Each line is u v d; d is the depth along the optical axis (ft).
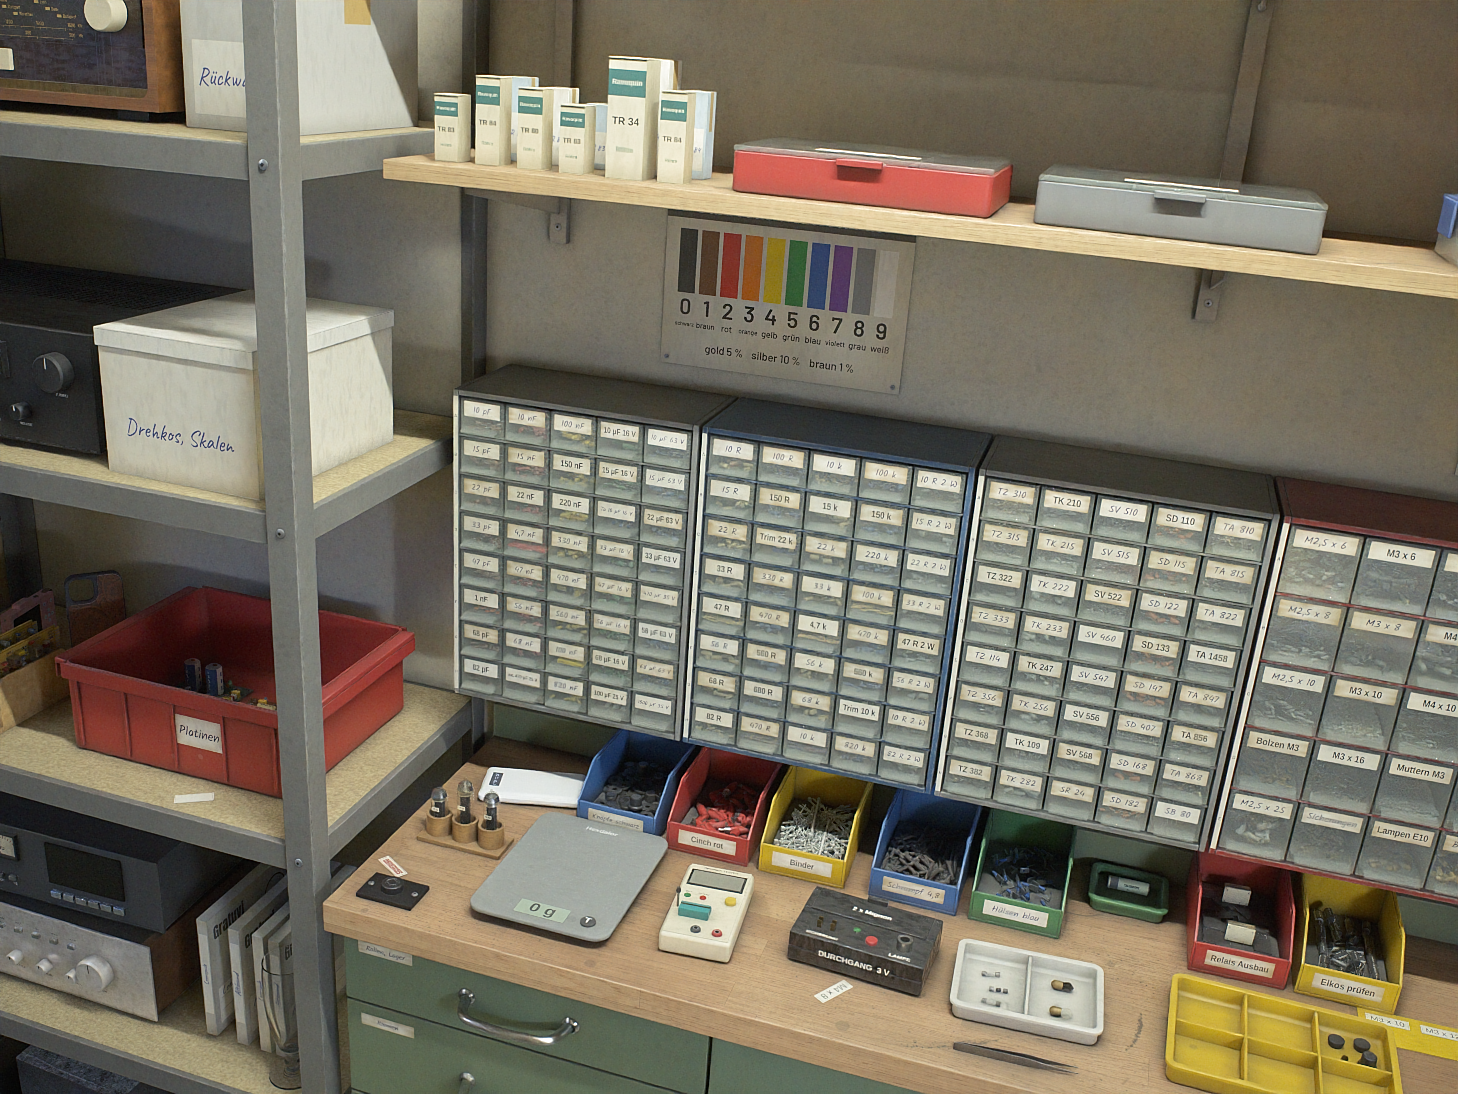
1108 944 5.135
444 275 5.700
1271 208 3.893
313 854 5.077
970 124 4.883
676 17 5.071
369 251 5.769
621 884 5.194
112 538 6.705
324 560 6.357
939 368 5.203
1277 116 4.575
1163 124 4.691
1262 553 4.636
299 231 4.340
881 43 4.884
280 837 5.140
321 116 4.606
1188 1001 4.827
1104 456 5.026
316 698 4.917
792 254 5.220
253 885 6.046
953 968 4.944
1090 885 5.380
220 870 6.254
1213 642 4.735
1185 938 5.199
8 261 6.070
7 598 6.878
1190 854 5.469
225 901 5.886
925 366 5.216
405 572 6.241
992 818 5.608
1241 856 4.946
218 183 5.882
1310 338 4.770
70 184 6.114
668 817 5.680
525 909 5.004
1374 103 4.473
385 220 5.699
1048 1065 4.460
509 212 5.522
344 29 4.635
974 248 5.019
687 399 5.379
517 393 5.293
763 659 5.279
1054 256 4.943
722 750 5.941
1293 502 4.655
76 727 5.591
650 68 4.367
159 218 6.029
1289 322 4.774
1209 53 4.575
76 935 5.943
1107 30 4.648
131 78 4.639
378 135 4.751
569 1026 4.946
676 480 5.145
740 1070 4.810
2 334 4.949
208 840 5.219
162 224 6.035
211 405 4.681
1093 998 4.805
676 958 4.894
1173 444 5.031
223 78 4.493
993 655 4.990
